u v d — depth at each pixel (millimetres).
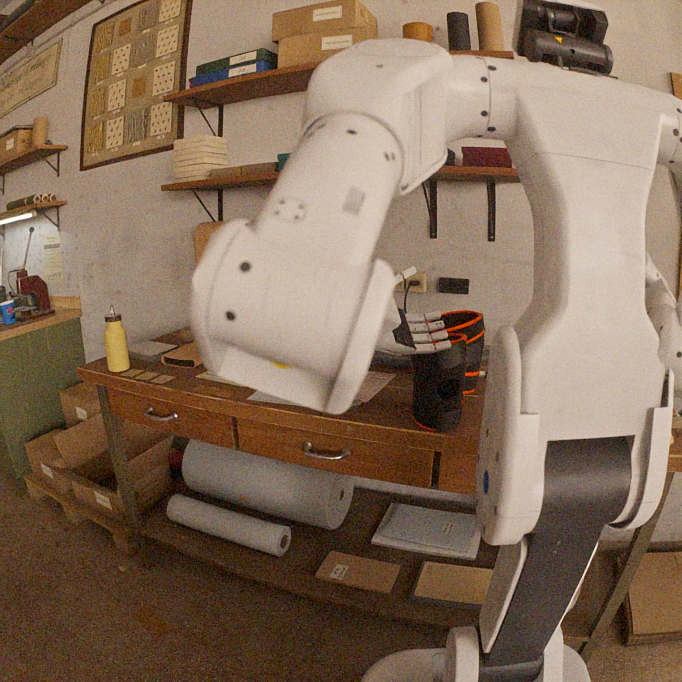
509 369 463
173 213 1925
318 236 309
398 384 1217
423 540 1463
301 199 314
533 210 516
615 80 418
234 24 1606
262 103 1654
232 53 1644
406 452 1022
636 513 448
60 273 2333
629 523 460
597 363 450
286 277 293
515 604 537
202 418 1224
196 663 1140
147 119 1857
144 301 2105
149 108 1840
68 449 1761
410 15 1364
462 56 434
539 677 581
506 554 577
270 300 292
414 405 976
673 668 871
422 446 952
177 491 1959
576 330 448
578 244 436
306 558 1421
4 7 2200
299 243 307
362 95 353
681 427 746
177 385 1207
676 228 1218
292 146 1655
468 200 1477
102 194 2073
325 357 302
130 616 1299
